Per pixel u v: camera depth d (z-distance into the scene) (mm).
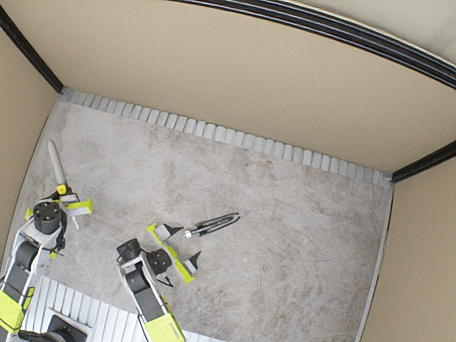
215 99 906
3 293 496
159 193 1022
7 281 510
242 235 995
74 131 1068
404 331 688
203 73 780
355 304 940
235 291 946
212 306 930
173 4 547
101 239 972
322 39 537
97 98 1107
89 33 704
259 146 1078
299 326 918
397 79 567
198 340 908
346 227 1012
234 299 939
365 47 477
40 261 536
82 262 946
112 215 995
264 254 981
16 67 815
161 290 937
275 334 909
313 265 975
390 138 814
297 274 966
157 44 698
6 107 824
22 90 884
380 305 879
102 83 993
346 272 970
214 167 1052
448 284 590
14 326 474
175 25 612
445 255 645
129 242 763
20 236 542
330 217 1020
